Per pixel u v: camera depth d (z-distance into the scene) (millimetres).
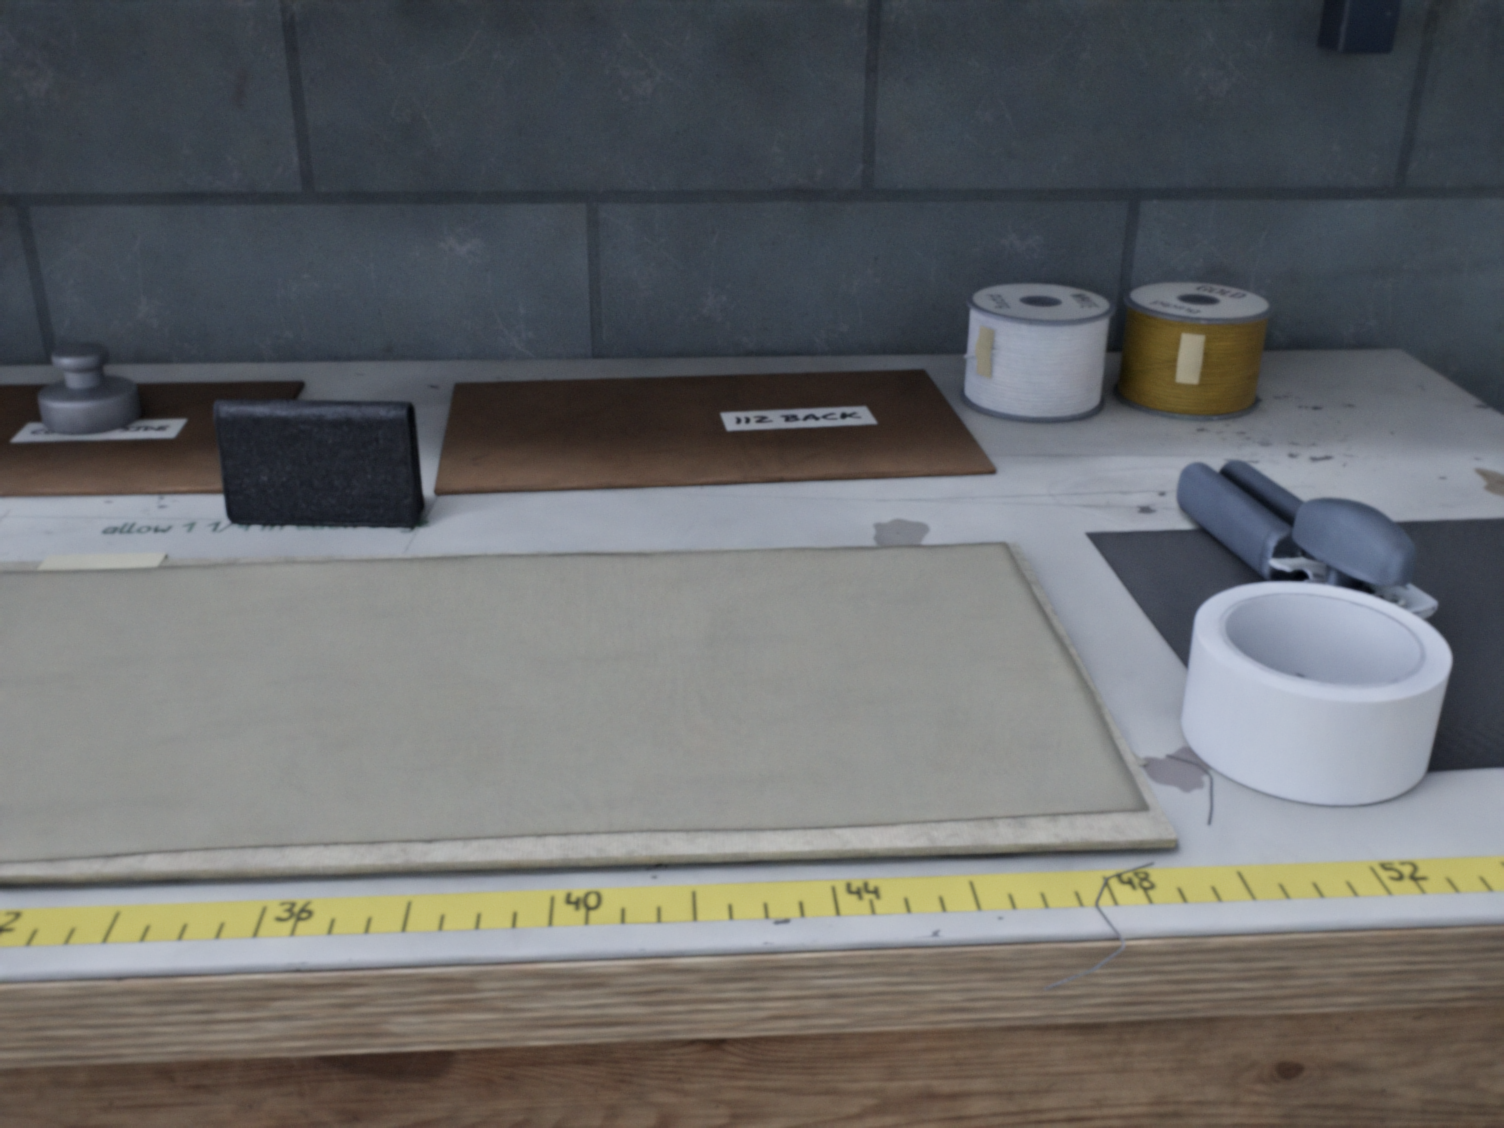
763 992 523
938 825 564
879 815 568
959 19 1054
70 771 590
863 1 1044
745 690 653
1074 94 1081
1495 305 1174
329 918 525
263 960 505
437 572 758
